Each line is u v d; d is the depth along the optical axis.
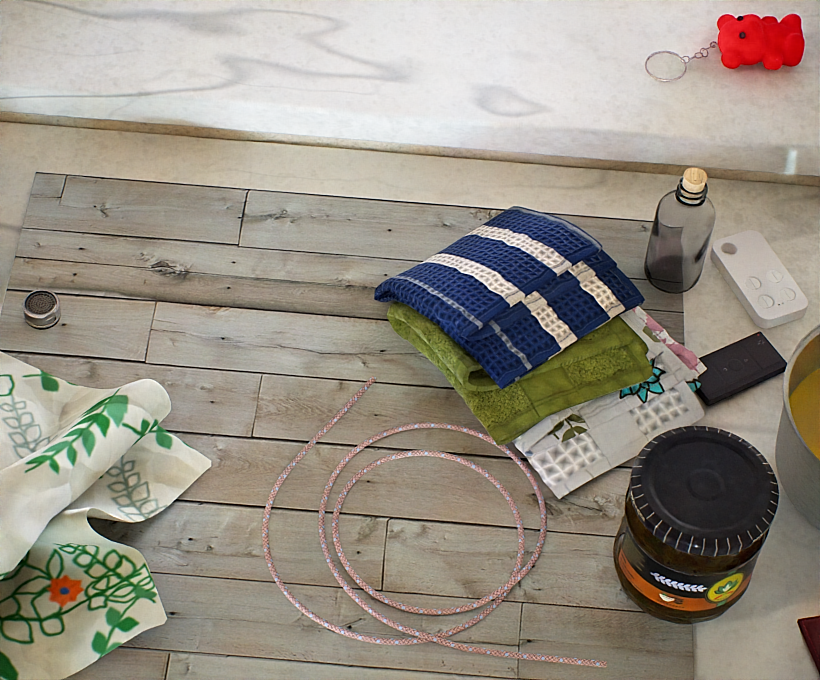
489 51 1.397
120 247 1.329
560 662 1.147
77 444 1.156
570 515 1.212
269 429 1.241
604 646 1.156
